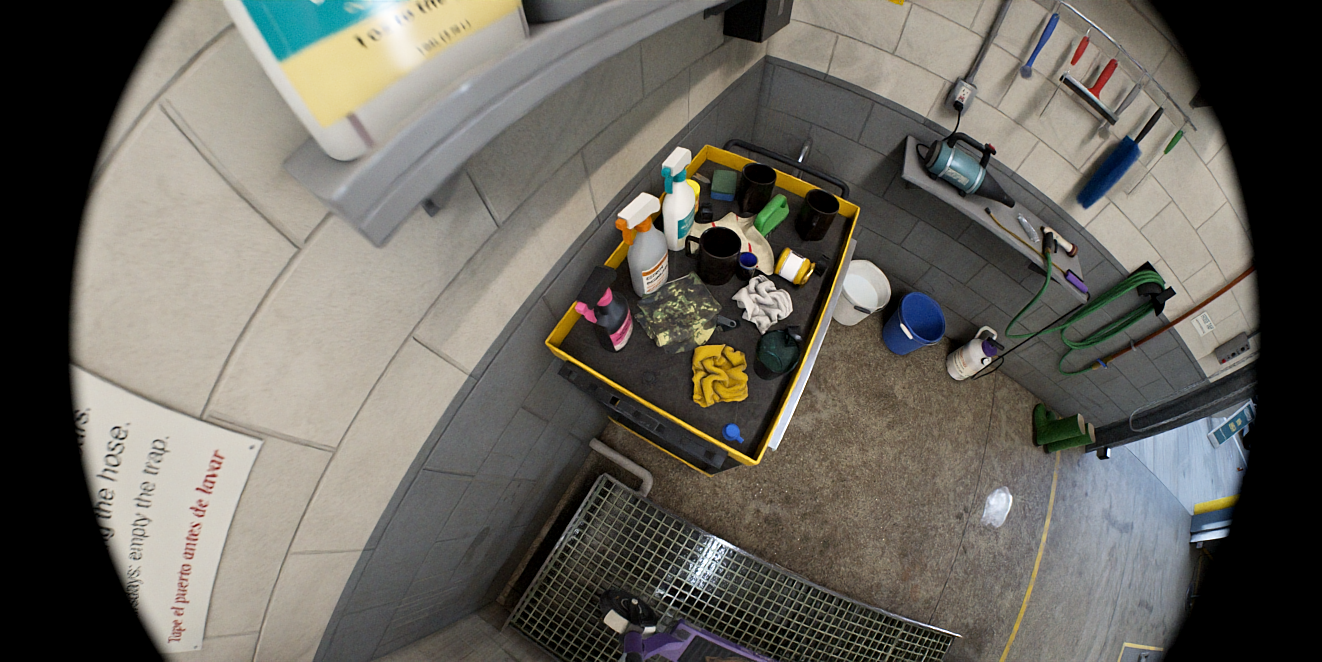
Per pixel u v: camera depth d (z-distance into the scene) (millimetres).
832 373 1636
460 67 160
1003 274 1170
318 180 147
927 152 910
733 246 763
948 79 758
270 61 74
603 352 742
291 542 281
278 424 251
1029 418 1450
